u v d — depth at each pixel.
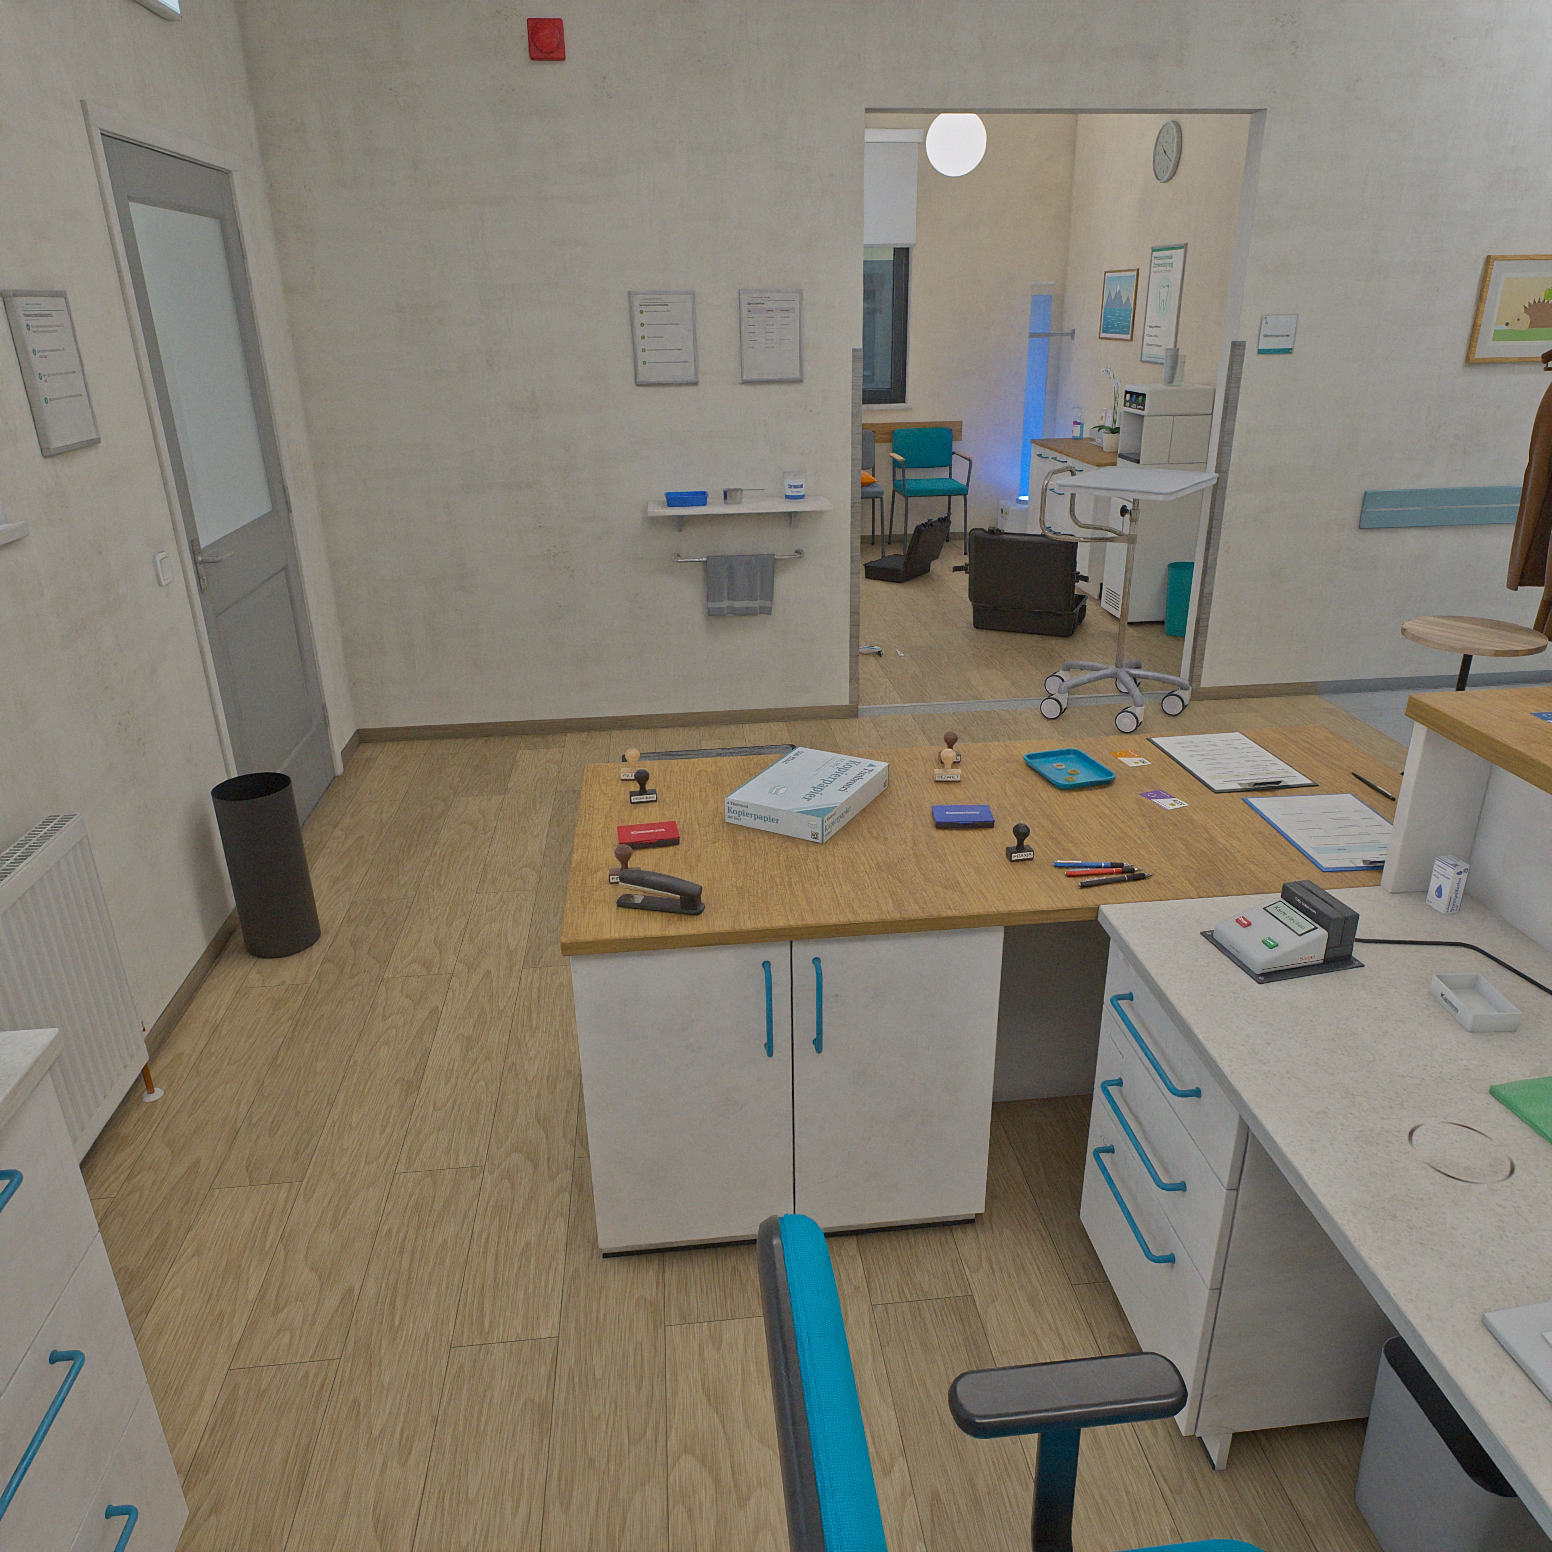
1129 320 6.853
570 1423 1.827
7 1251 1.224
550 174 4.006
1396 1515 1.578
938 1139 2.047
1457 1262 1.169
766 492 4.508
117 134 2.816
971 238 7.721
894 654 5.774
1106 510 6.573
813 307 4.267
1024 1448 1.776
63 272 2.529
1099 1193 2.000
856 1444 0.713
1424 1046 1.506
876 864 2.014
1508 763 1.590
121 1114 2.547
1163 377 5.948
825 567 4.648
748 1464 1.758
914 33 3.964
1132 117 6.676
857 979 1.899
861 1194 2.077
